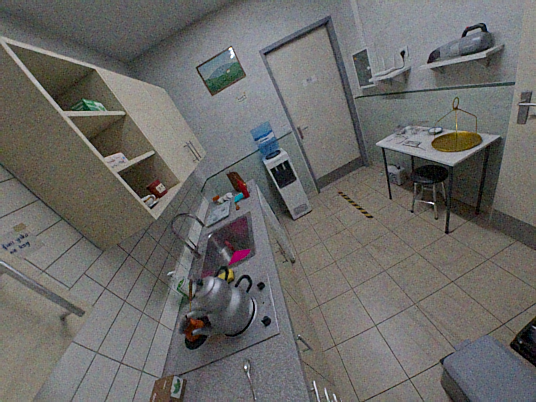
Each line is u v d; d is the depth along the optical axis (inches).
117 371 21.54
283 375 20.36
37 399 14.14
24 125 18.69
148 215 26.96
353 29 70.68
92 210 24.84
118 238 27.58
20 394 8.21
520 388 20.50
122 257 31.05
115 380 20.79
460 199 63.76
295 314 37.32
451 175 46.30
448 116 53.73
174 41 68.63
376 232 72.12
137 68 69.93
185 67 73.50
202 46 71.39
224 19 68.68
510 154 38.90
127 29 51.30
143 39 60.28
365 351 44.10
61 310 11.97
